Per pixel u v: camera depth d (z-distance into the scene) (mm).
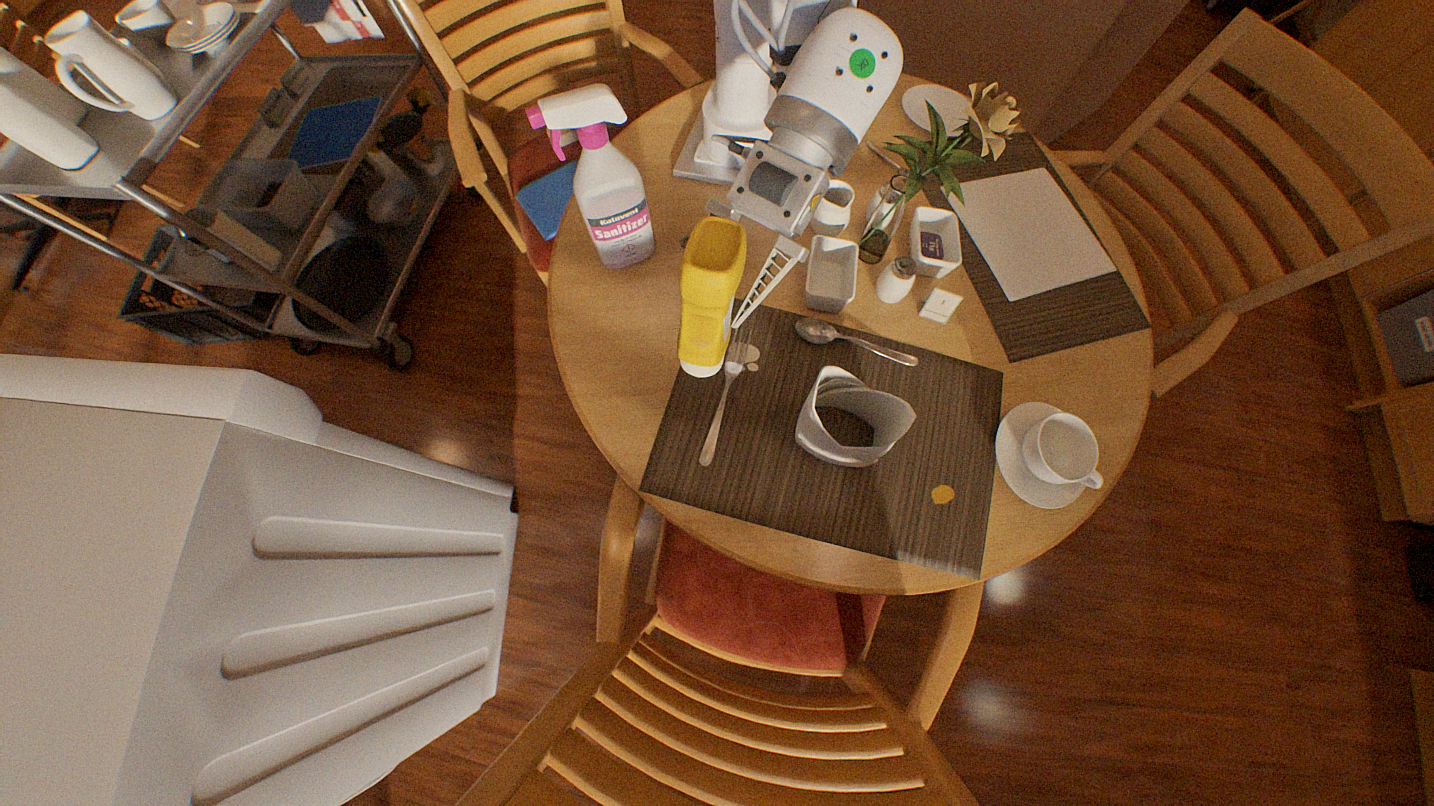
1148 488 1263
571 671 1127
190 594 394
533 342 1415
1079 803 1002
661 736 449
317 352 1413
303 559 540
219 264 927
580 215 692
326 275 1286
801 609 738
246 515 458
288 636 515
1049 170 732
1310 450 1295
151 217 1634
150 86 602
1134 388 603
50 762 319
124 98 588
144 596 371
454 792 1023
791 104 306
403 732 735
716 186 708
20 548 382
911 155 477
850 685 717
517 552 1221
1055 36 1166
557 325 632
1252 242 671
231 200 990
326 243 1332
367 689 652
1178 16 2092
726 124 636
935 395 599
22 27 1139
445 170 1415
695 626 742
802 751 489
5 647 349
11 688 338
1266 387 1370
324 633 575
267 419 479
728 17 487
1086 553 1207
